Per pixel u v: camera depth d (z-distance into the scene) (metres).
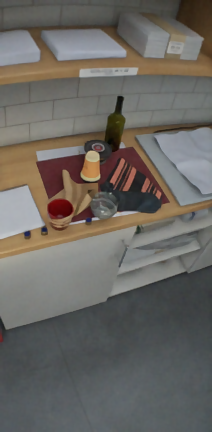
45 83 1.110
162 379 1.658
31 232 1.047
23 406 1.463
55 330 1.748
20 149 1.278
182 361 1.736
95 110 1.311
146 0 0.944
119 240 1.240
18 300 1.348
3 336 1.674
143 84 1.280
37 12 0.862
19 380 1.544
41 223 1.066
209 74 0.890
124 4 0.936
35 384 1.546
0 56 0.679
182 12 0.992
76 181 1.210
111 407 1.530
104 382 1.610
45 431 1.402
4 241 1.010
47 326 1.754
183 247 1.756
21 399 1.484
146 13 0.905
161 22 0.860
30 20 0.877
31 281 1.245
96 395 1.560
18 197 1.117
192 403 1.587
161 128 1.519
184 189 1.255
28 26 0.893
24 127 1.243
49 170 1.224
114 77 1.200
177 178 1.287
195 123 1.611
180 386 1.643
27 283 1.246
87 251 1.214
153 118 1.475
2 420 1.396
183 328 1.865
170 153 1.378
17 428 1.386
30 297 1.368
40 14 0.872
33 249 1.037
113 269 1.453
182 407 1.568
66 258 1.197
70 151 1.311
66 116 1.281
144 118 1.454
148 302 1.940
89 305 1.749
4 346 1.641
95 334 1.770
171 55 0.859
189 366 1.722
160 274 1.934
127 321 1.846
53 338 1.718
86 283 1.470
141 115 1.431
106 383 1.608
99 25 0.981
